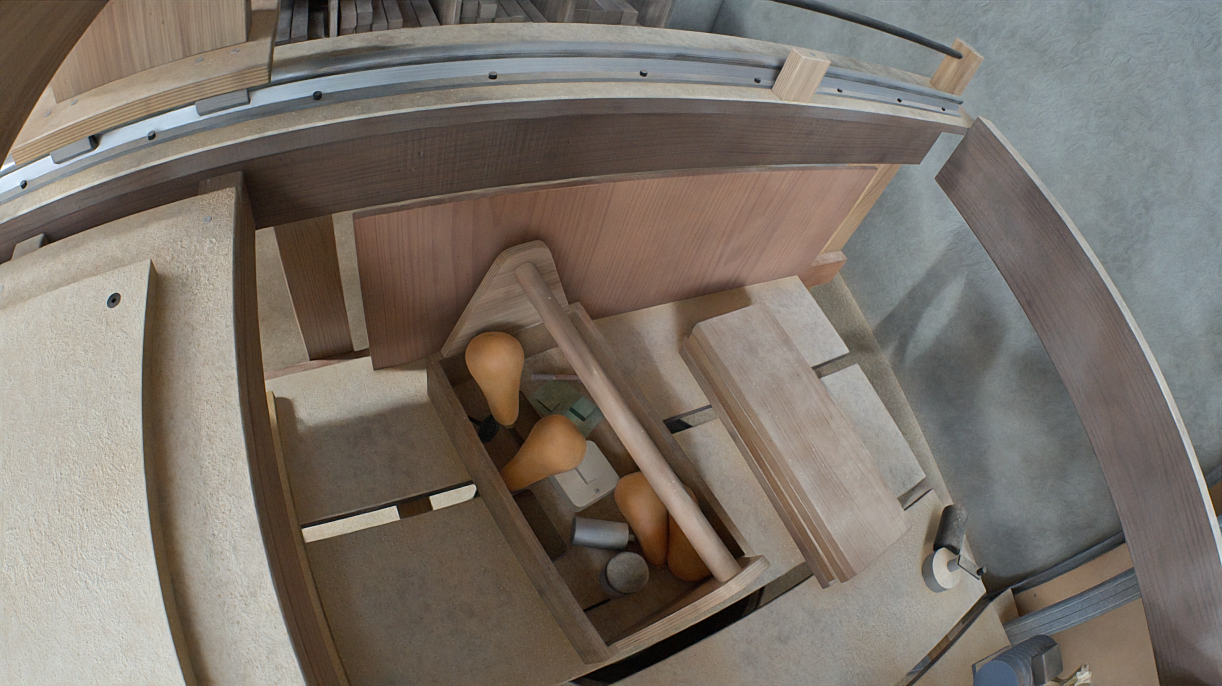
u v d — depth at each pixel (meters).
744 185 0.738
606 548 0.632
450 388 0.634
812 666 0.619
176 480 0.231
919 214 1.554
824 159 0.784
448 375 0.692
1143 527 0.483
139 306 0.261
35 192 0.245
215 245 0.324
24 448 0.177
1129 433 0.533
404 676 0.502
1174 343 0.766
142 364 0.243
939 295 1.511
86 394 0.216
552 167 0.581
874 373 1.686
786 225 0.879
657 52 0.496
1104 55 0.821
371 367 0.716
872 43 1.605
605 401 0.529
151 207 0.363
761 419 0.737
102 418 0.214
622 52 0.480
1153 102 0.721
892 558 0.745
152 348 0.265
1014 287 0.749
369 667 0.495
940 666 0.644
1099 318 0.591
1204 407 0.673
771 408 0.752
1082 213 1.005
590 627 0.516
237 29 0.291
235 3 0.274
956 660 0.654
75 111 0.226
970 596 0.730
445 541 0.612
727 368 0.773
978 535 1.353
